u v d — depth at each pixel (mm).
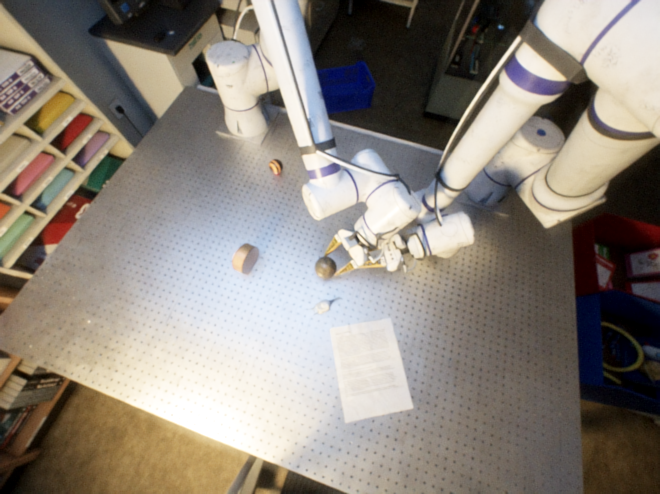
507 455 704
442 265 911
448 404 746
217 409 724
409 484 673
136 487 1352
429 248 693
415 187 1035
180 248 905
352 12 3093
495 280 896
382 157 1089
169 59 1225
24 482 1345
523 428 729
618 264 1417
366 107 2477
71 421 1453
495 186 919
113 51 1275
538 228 980
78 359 761
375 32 2952
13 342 773
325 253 852
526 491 675
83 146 1191
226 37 1551
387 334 815
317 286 868
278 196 999
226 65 842
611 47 294
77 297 830
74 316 807
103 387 736
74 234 913
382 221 624
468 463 694
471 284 887
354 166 554
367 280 881
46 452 1396
